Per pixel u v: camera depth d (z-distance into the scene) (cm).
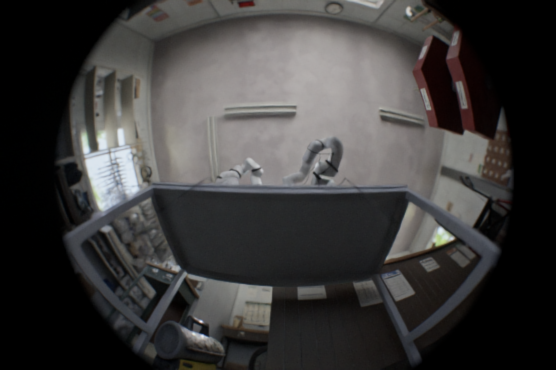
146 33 138.8
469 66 28.4
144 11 76.6
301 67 208.0
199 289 138.2
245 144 249.0
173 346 38.3
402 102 217.0
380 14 134.0
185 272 86.4
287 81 216.1
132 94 144.2
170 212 75.6
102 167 123.9
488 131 37.4
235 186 69.4
